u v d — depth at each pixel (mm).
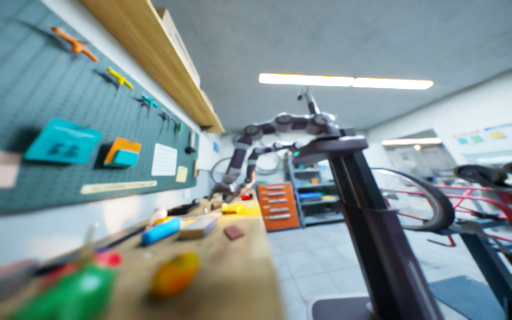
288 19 781
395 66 1202
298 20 790
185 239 362
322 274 915
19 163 275
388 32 897
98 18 464
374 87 1488
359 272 910
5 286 197
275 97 1545
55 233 328
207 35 837
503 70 1357
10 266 220
